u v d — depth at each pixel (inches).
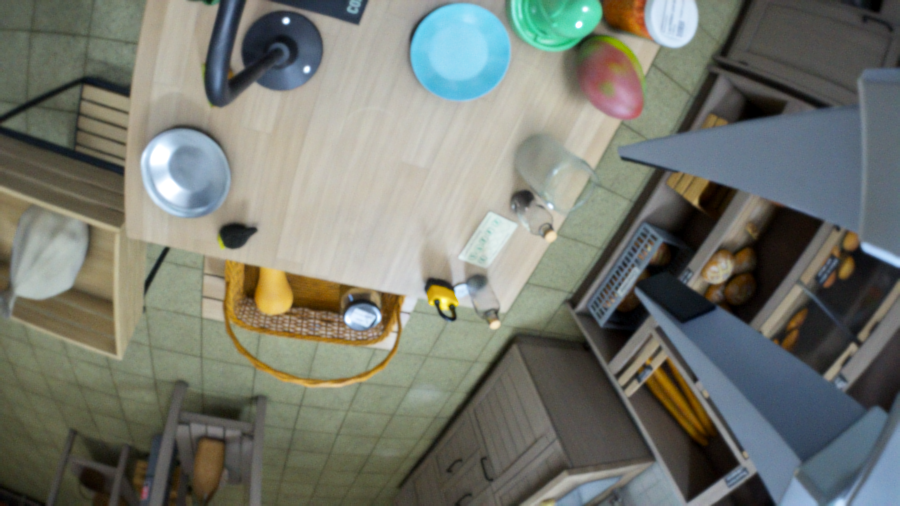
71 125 41.22
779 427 2.51
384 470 115.49
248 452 79.26
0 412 71.35
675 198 67.08
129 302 30.42
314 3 14.53
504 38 16.47
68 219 25.06
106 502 85.10
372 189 20.65
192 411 82.77
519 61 17.94
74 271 27.33
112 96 38.07
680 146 3.33
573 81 19.00
